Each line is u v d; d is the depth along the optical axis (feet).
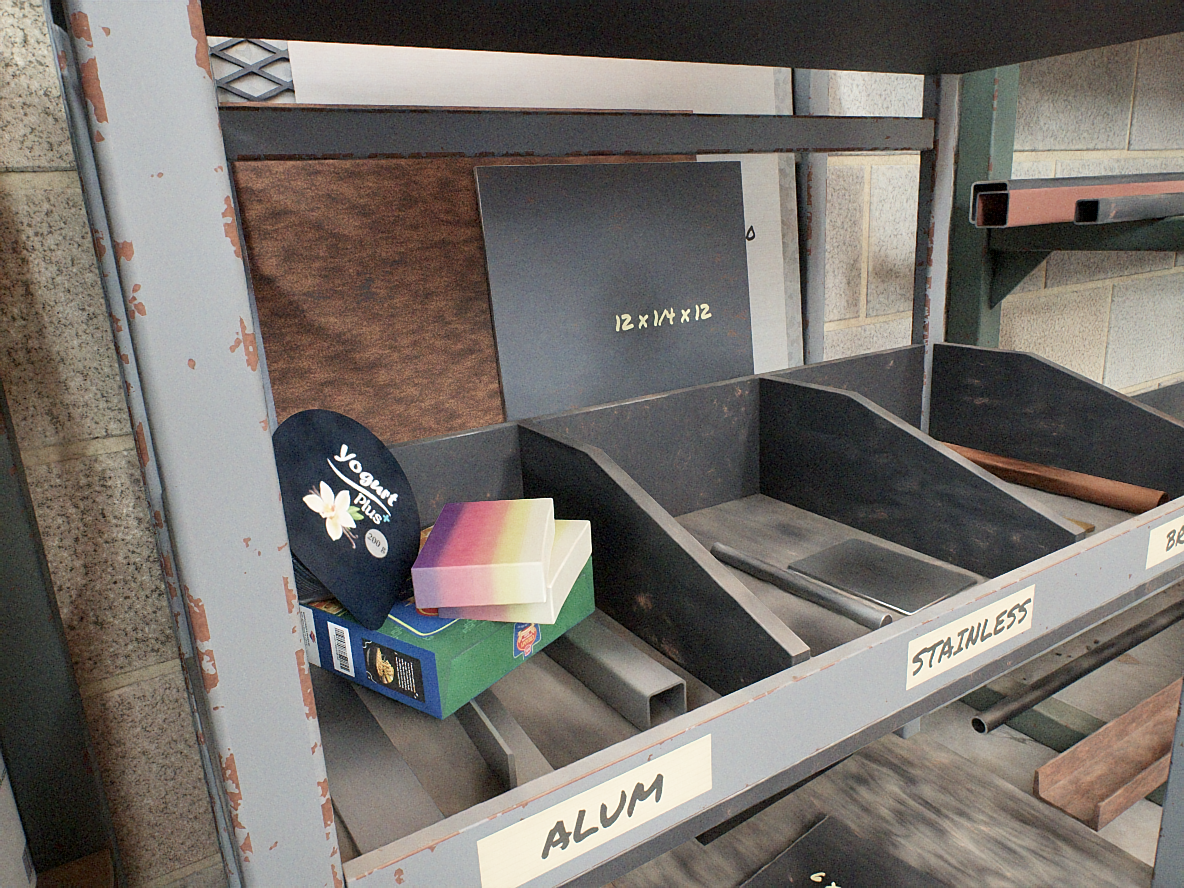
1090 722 3.666
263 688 0.812
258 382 0.755
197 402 0.729
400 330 2.307
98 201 1.466
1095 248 3.209
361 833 1.168
